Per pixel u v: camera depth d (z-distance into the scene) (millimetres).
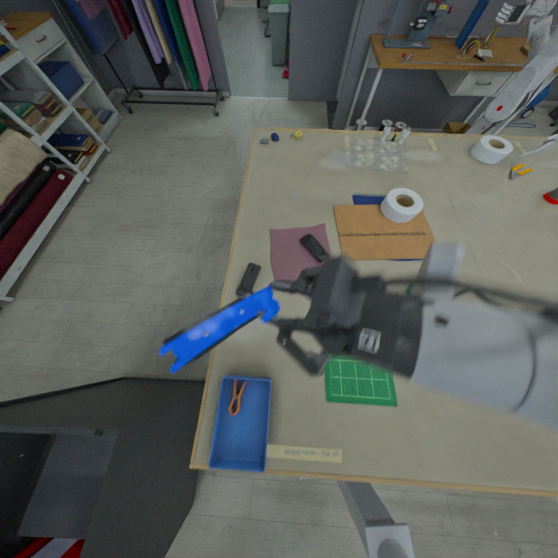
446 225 756
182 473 930
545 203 802
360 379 533
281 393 523
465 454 469
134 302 1549
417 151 942
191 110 2696
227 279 663
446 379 112
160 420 742
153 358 1378
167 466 800
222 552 996
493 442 479
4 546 765
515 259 693
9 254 1529
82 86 2112
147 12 1934
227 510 1060
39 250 1753
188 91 2792
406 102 1959
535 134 2458
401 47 1431
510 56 1375
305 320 183
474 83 1424
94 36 2002
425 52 1404
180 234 1824
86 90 2314
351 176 871
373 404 509
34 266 1685
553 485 446
